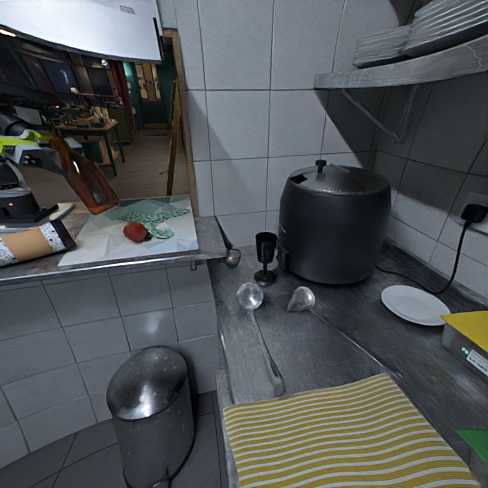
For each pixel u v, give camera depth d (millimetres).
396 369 632
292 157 1002
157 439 1072
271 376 611
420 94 880
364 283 900
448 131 805
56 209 1032
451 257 829
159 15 748
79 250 802
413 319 747
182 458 1224
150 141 8424
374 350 674
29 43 9290
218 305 806
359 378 610
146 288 1115
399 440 518
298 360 647
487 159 729
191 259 785
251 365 635
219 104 866
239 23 790
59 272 713
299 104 923
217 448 1292
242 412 544
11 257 718
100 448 1325
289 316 768
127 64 9741
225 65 823
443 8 562
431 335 719
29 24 572
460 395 597
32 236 731
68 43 582
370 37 742
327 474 473
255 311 785
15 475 1320
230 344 685
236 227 1081
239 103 878
